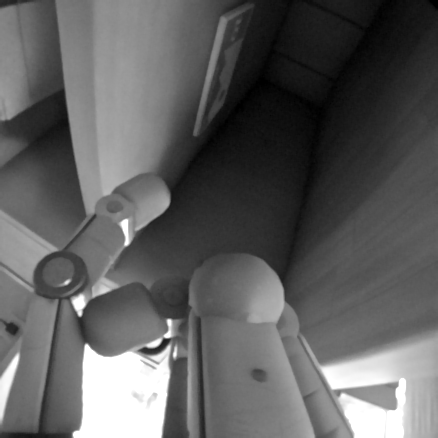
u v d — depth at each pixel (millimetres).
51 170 278
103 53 85
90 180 142
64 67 91
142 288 66
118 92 109
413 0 224
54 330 53
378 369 110
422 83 152
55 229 241
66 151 299
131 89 118
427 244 99
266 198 338
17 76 206
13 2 168
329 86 514
